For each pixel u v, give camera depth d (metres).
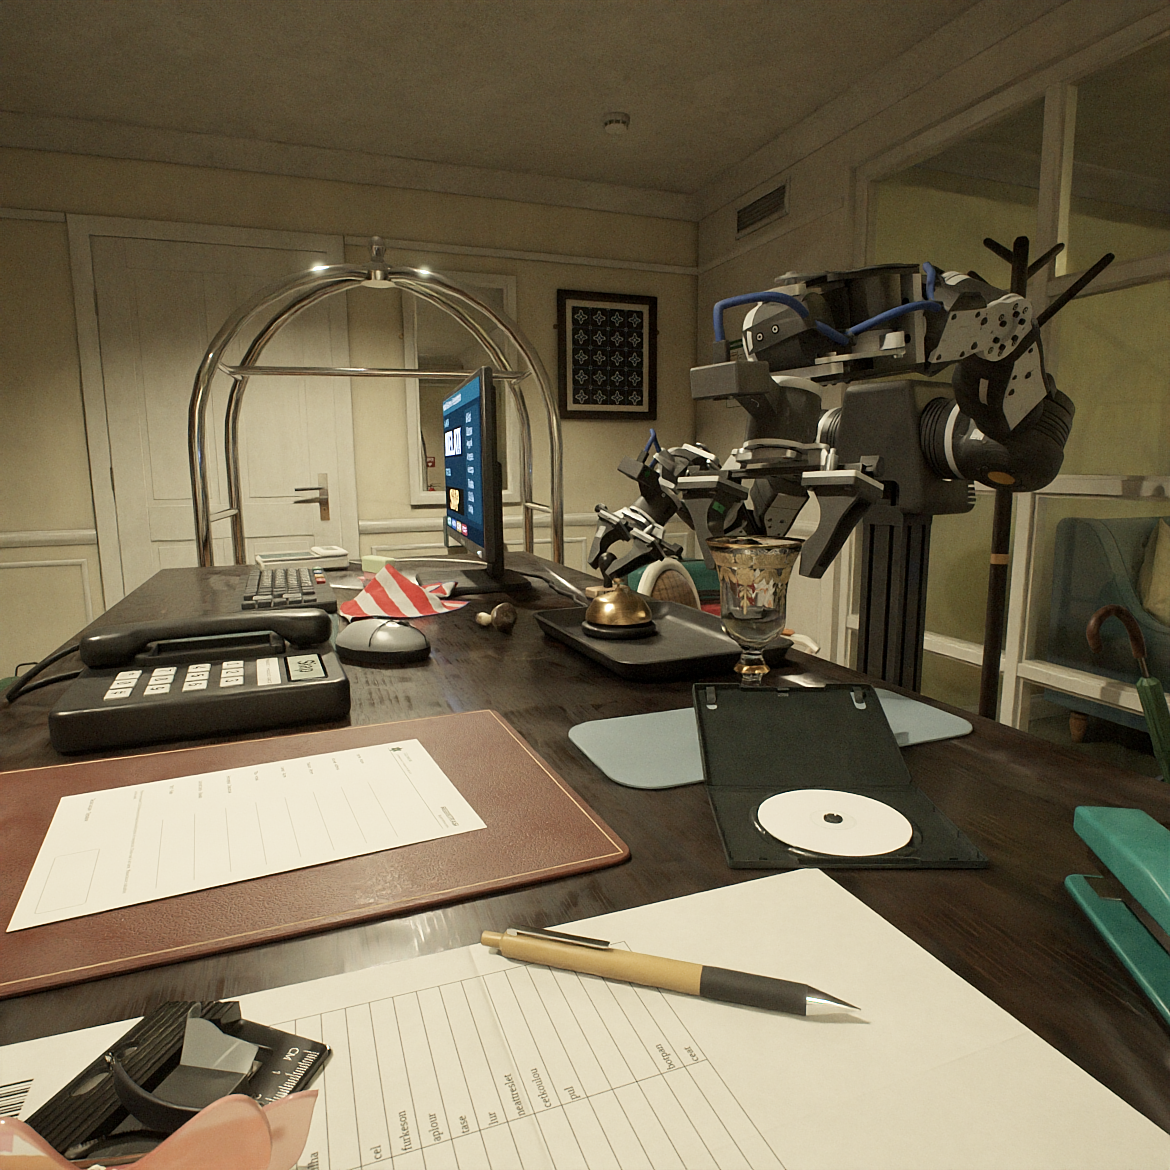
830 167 2.781
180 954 0.297
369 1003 0.273
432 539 3.452
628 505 3.770
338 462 3.250
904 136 2.440
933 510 0.925
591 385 3.606
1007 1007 0.269
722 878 0.357
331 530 3.280
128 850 0.378
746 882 0.352
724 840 0.386
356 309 3.198
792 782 0.461
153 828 0.402
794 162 2.958
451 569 1.445
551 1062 0.246
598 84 2.519
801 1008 0.261
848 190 2.703
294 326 3.115
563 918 0.327
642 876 0.360
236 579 1.337
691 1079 0.238
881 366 0.681
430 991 0.280
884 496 0.986
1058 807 0.426
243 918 0.322
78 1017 0.266
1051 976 0.285
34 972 0.286
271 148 2.947
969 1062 0.243
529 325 3.467
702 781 0.465
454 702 0.629
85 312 2.845
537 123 2.808
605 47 2.292
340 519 3.297
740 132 2.894
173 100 2.579
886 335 0.624
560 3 2.066
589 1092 0.233
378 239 2.034
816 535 0.562
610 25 2.174
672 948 0.304
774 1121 0.222
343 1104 0.229
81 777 0.470
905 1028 0.258
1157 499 1.832
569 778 0.474
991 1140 0.214
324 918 0.322
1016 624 2.211
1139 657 1.564
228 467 2.223
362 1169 0.207
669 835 0.400
